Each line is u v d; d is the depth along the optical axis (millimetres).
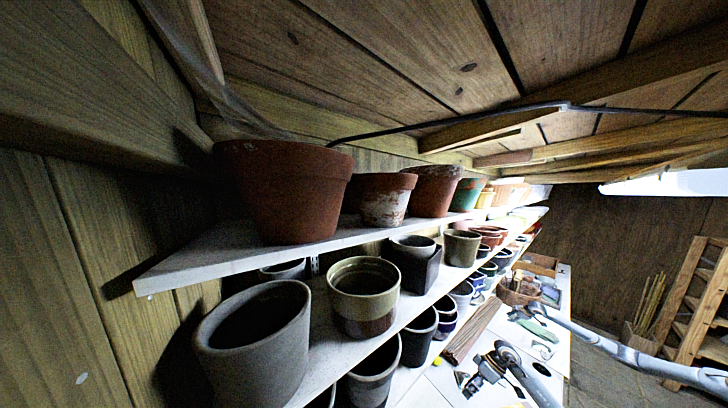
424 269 375
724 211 1243
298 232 167
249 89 336
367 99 412
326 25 236
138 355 119
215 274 127
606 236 1686
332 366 234
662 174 281
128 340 112
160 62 196
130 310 117
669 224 1417
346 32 245
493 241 649
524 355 856
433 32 248
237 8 211
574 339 1650
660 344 1455
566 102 269
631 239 1572
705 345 1184
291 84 351
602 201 1685
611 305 1703
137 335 120
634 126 634
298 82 347
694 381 500
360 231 235
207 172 164
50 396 71
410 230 282
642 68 289
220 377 145
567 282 1548
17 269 66
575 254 1869
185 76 239
